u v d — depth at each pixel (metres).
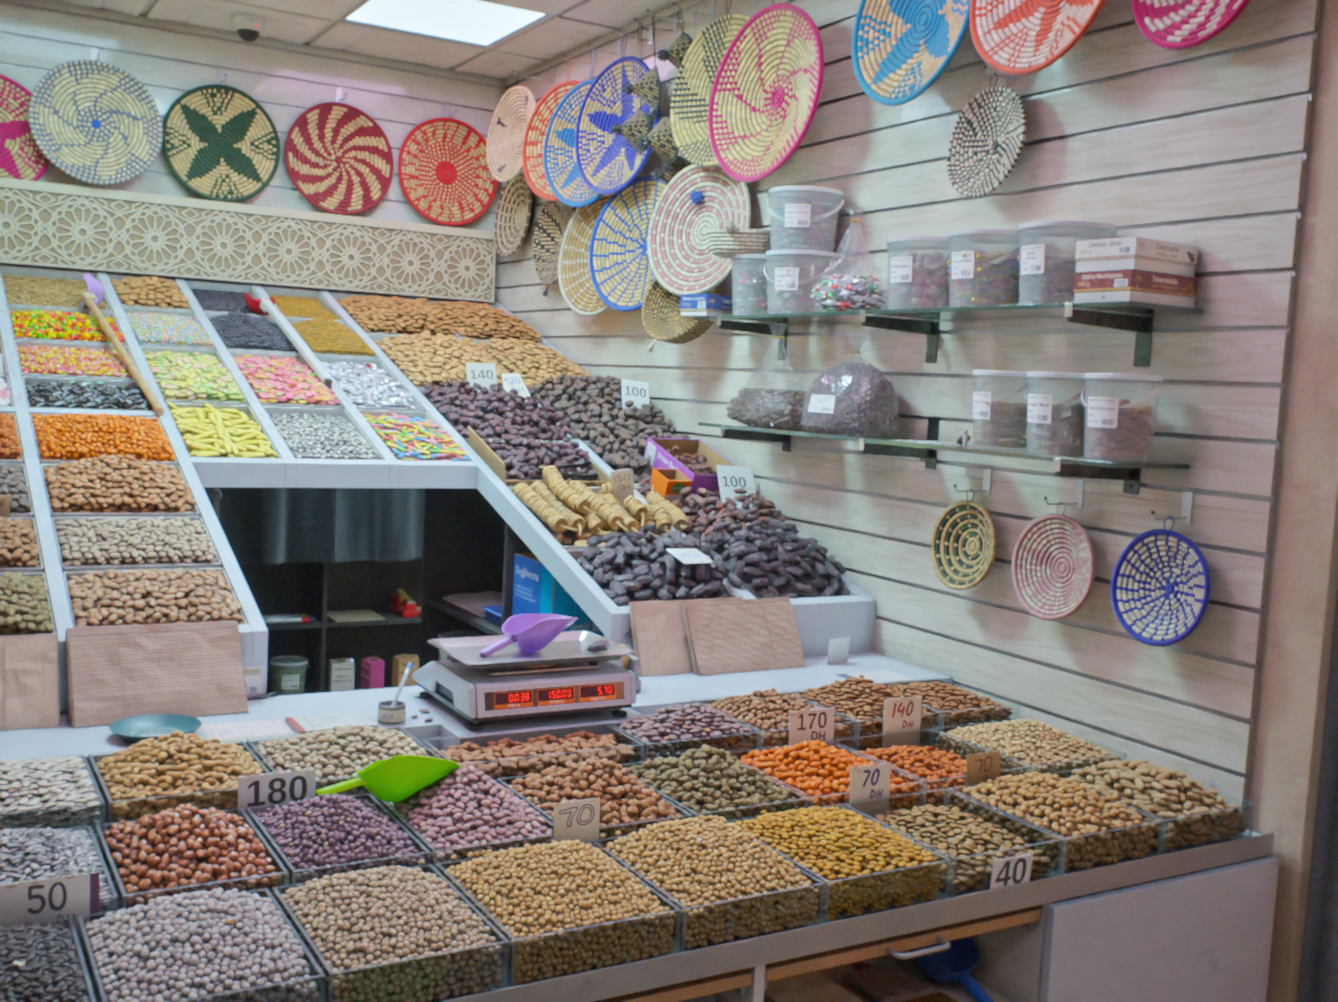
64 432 3.273
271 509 4.898
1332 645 2.380
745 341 3.968
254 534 4.906
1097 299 2.544
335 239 5.189
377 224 5.262
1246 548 2.482
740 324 3.713
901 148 3.344
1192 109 2.586
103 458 3.122
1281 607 2.441
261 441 3.560
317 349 4.436
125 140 4.776
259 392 3.921
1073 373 2.633
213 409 3.766
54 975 1.480
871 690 2.828
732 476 3.859
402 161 5.330
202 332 4.370
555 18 4.583
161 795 2.015
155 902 1.648
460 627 4.301
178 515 3.074
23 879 1.697
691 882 1.869
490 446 3.896
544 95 5.220
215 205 4.946
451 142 5.450
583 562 3.249
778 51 3.628
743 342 3.977
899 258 3.043
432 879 1.808
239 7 4.639
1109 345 2.765
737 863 1.910
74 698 2.383
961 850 2.133
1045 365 2.921
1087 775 2.505
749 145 3.691
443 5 4.510
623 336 4.668
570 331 5.017
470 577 4.300
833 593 3.404
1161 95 2.650
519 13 4.561
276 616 5.121
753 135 3.699
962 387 3.151
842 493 3.556
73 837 1.855
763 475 3.885
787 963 1.894
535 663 2.543
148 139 4.800
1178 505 2.615
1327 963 2.441
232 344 4.310
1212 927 2.340
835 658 3.269
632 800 2.135
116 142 4.762
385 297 5.341
